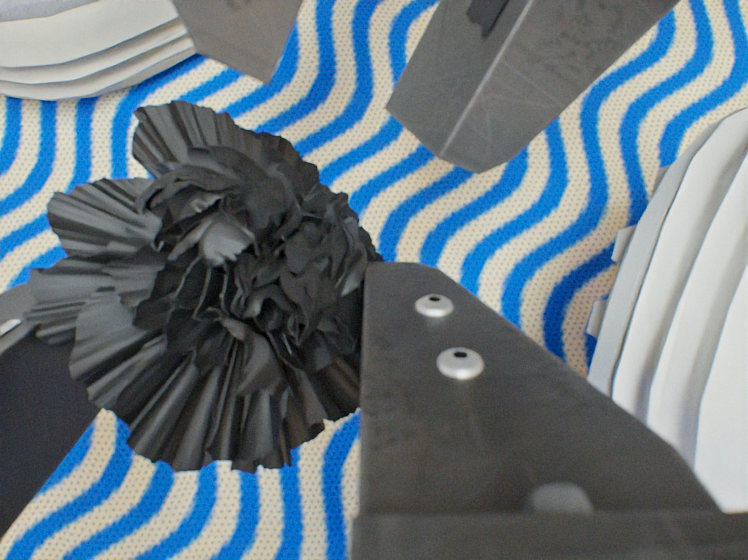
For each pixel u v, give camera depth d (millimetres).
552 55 85
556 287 180
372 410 62
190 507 167
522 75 86
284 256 101
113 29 164
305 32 199
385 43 198
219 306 92
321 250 100
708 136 109
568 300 179
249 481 169
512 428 58
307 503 167
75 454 170
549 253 182
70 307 89
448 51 93
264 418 99
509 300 179
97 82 179
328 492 168
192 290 89
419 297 91
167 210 91
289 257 93
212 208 95
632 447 55
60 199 90
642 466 52
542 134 191
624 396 98
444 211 185
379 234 184
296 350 106
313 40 198
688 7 200
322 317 99
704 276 95
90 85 179
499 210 185
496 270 181
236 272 88
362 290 108
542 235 184
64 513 167
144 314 87
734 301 89
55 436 90
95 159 189
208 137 107
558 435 57
